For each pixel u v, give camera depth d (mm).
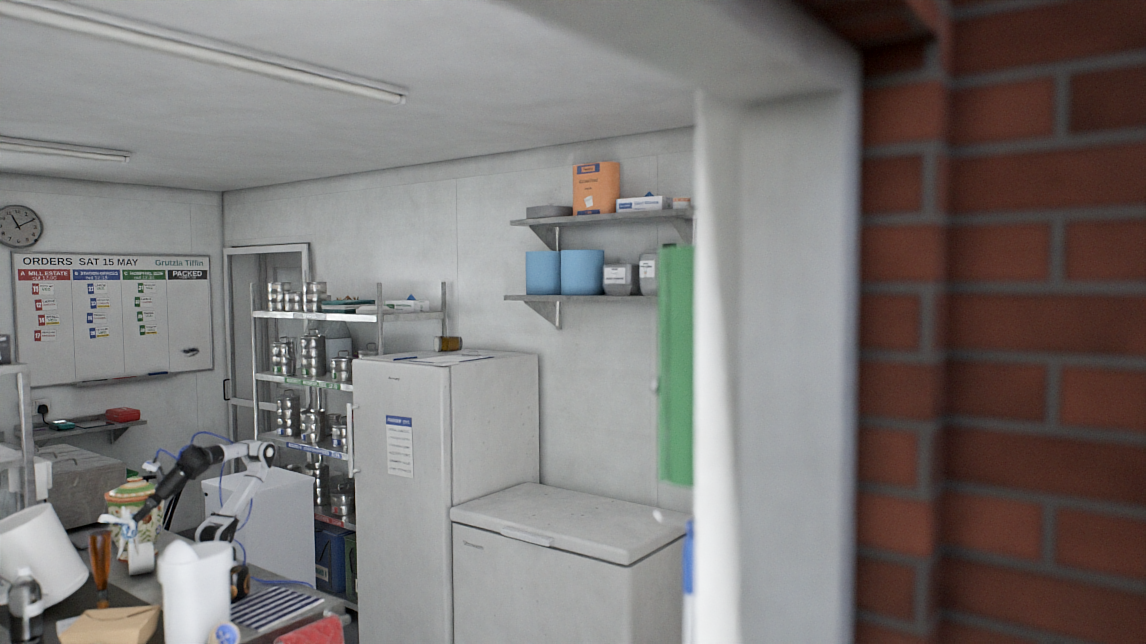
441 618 3272
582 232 3547
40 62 2188
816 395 845
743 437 900
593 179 3264
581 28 604
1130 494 770
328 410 4788
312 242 4801
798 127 842
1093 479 788
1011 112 815
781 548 878
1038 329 810
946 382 866
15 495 2638
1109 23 760
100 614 1919
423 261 4200
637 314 3391
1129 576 774
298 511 3912
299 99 2658
